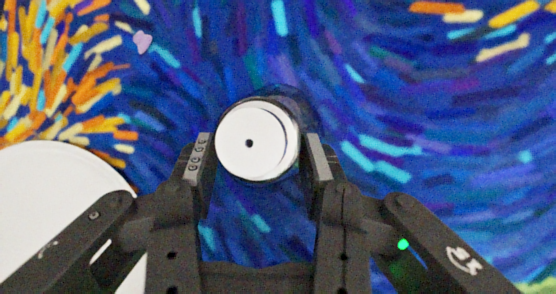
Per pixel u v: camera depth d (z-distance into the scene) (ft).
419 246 0.236
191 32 0.830
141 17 0.853
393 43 0.737
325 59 0.772
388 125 0.760
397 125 0.756
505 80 0.700
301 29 0.774
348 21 0.751
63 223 0.933
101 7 0.873
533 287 0.737
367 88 0.760
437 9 0.711
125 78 0.884
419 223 0.251
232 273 0.217
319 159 0.346
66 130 0.942
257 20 0.793
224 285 0.205
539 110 0.694
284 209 0.836
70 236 0.240
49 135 0.956
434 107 0.735
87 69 0.904
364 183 0.787
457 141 0.734
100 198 0.281
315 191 0.324
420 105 0.741
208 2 0.812
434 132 0.741
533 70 0.687
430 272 0.228
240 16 0.800
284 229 0.843
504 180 0.724
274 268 0.220
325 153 0.381
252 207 0.853
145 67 0.868
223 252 0.886
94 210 0.267
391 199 0.279
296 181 0.821
